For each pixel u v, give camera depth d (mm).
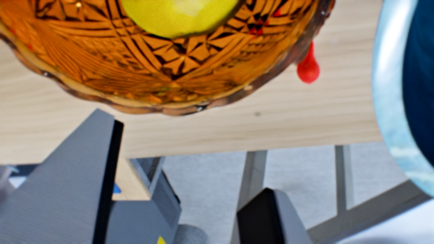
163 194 1785
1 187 1216
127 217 1478
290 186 1742
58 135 358
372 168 1563
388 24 106
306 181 1698
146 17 143
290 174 1686
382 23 106
